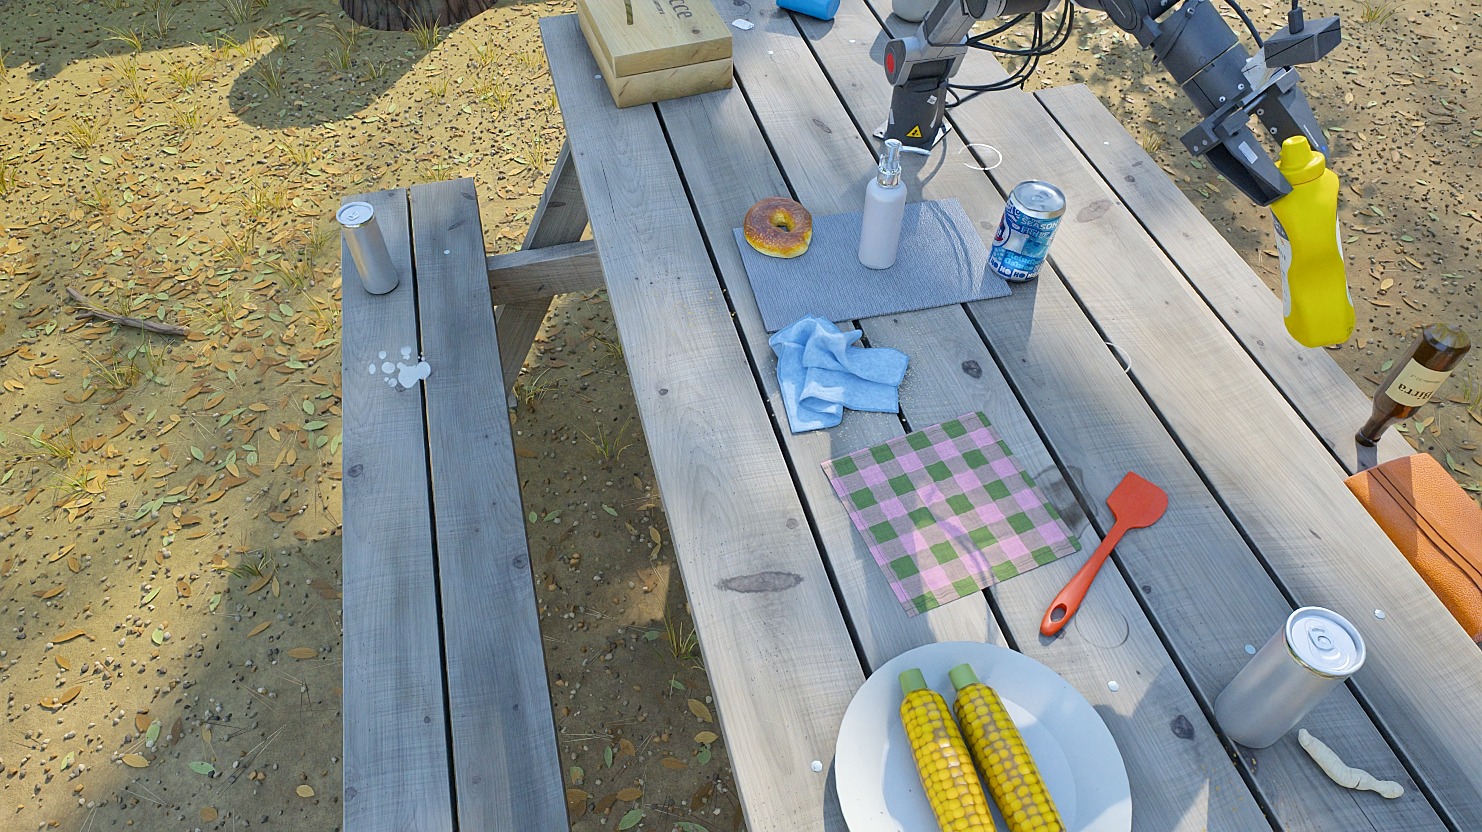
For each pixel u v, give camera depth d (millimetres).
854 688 894
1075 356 1166
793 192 1383
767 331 1185
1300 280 871
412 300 1660
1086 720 857
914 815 818
